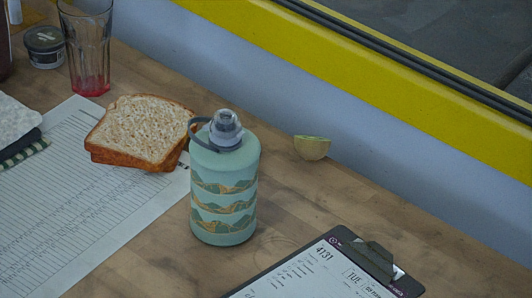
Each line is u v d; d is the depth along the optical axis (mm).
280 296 1401
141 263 1442
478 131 1520
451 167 1623
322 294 1407
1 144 1570
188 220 1511
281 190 1569
